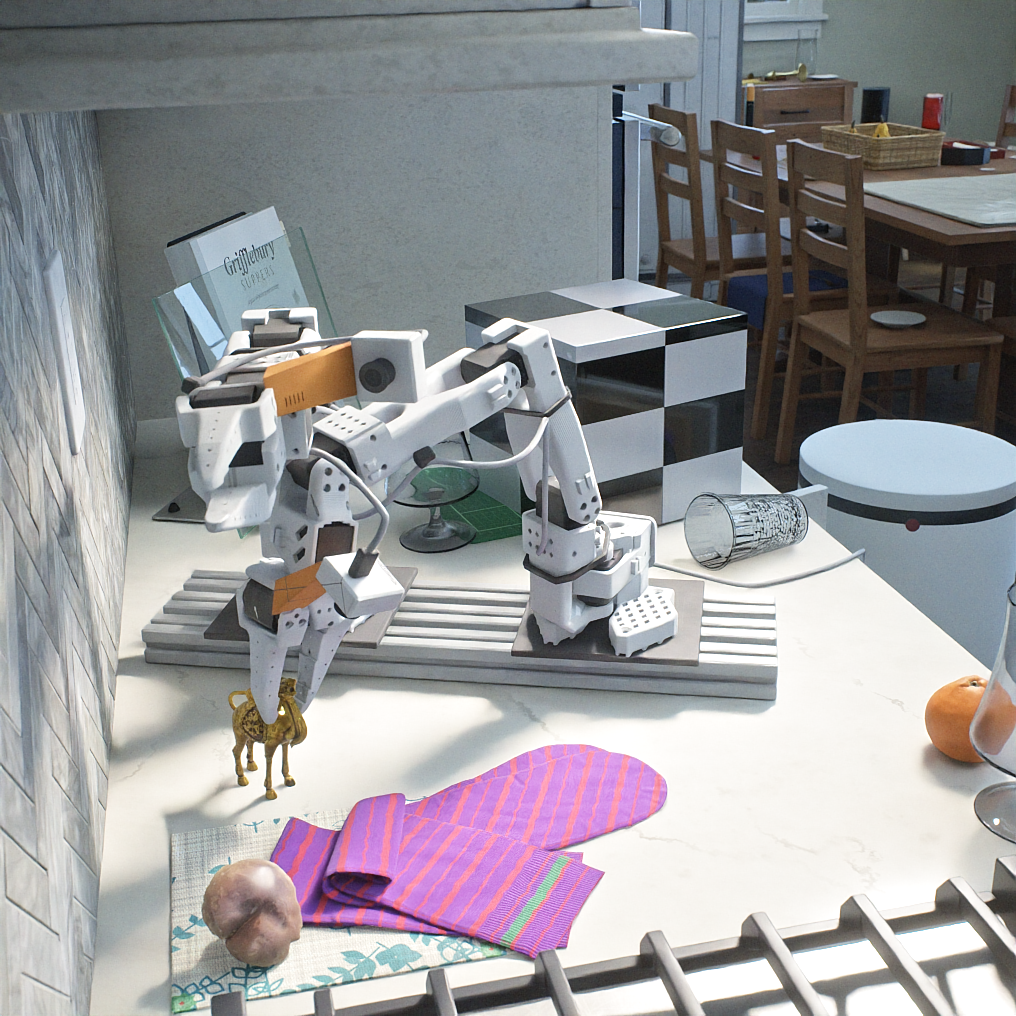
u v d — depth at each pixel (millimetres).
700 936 745
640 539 1005
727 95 5513
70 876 684
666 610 1000
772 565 1199
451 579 1190
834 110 6528
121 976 728
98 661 922
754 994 691
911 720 950
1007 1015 673
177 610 1085
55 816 656
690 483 1288
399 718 971
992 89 7180
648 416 1235
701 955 685
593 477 913
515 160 1634
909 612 1106
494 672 1009
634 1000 689
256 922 725
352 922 755
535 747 930
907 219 3604
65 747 719
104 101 543
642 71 587
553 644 992
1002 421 4056
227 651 1048
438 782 893
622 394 1211
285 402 697
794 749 919
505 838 819
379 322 1669
